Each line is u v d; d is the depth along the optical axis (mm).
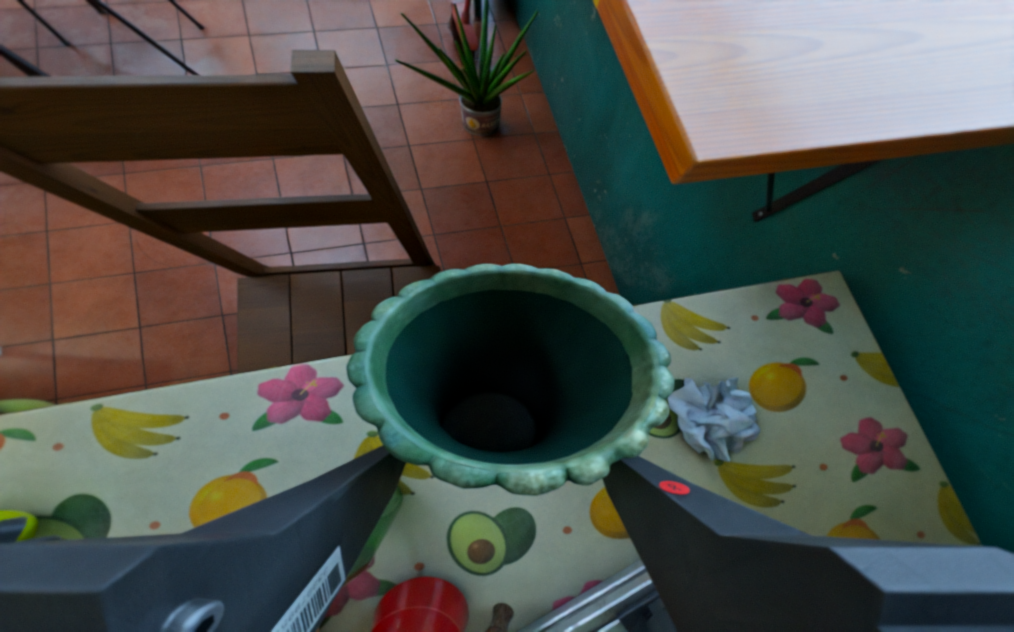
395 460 98
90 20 1243
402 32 1339
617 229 1063
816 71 219
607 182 1041
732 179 600
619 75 833
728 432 337
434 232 1176
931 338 396
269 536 54
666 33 216
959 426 394
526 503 336
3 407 899
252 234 1125
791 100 213
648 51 213
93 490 310
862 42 228
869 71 223
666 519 71
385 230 1164
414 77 1300
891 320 429
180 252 1095
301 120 309
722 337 388
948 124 219
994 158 316
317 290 660
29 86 255
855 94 218
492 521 330
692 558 63
